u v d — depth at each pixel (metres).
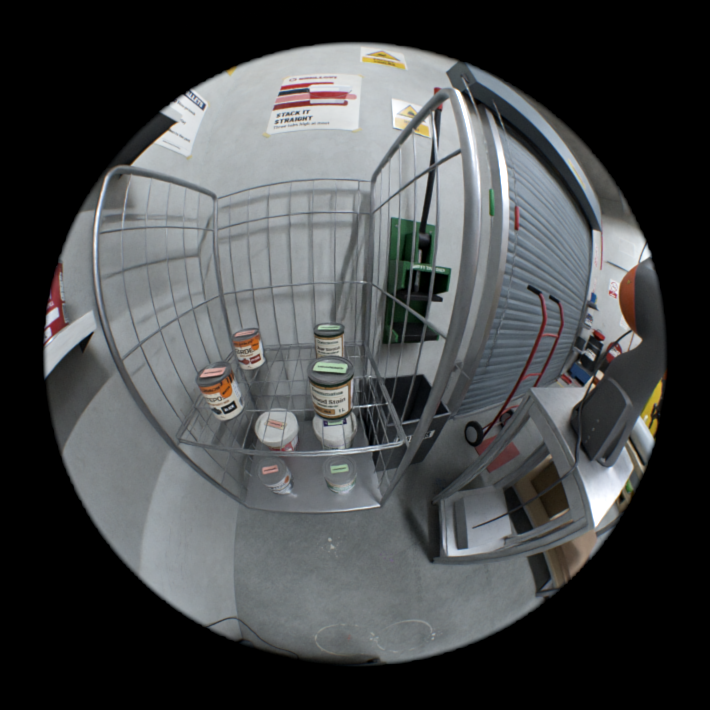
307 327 0.838
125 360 0.222
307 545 0.543
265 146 0.349
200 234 0.503
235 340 0.545
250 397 0.930
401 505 0.766
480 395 1.237
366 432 1.065
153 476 0.224
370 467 0.852
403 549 0.527
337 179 0.484
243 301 0.719
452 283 0.818
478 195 0.126
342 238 0.658
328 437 0.811
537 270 0.758
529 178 0.393
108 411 0.127
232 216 0.509
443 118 0.275
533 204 0.502
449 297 0.857
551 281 0.810
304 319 0.816
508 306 0.867
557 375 1.578
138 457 0.194
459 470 0.917
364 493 0.720
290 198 0.500
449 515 0.573
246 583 0.236
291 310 0.784
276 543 0.519
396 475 0.457
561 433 0.183
